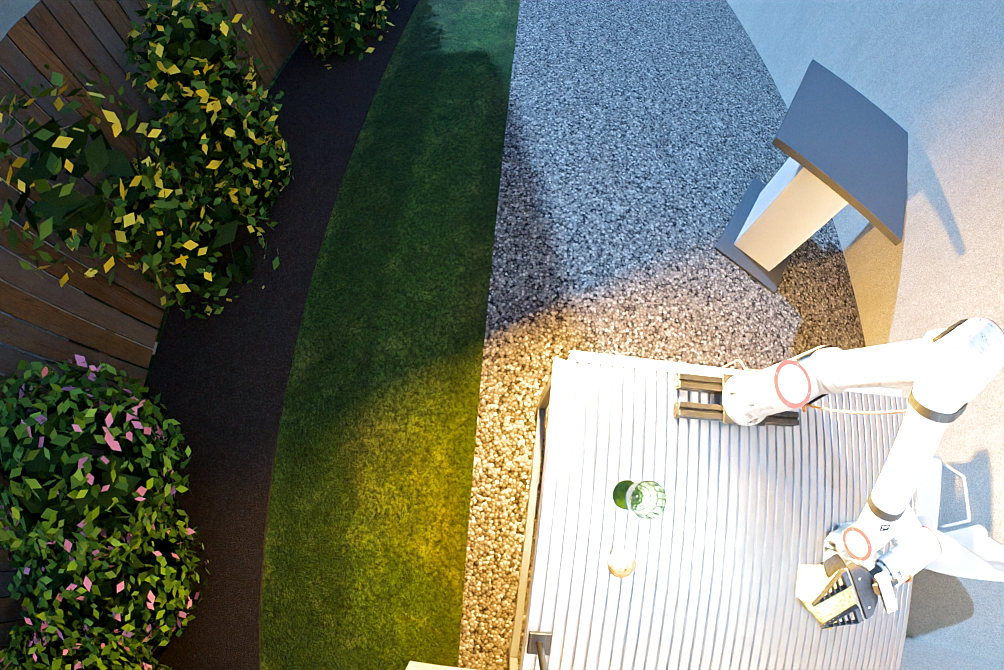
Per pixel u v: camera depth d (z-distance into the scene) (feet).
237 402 6.138
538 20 9.517
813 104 4.378
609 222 7.172
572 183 7.464
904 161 4.139
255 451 5.882
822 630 2.589
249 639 4.898
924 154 4.409
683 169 7.625
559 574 2.913
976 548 2.739
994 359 1.122
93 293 4.777
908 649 3.462
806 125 4.198
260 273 6.910
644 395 3.370
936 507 3.597
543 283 6.784
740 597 2.778
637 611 2.779
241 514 5.554
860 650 2.459
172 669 4.563
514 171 7.566
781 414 3.117
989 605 2.505
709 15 10.058
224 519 5.516
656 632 2.714
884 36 4.538
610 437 3.229
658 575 2.869
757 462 3.152
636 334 6.487
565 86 8.448
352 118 8.162
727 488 3.101
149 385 6.233
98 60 3.641
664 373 3.388
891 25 4.245
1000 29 1.920
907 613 2.506
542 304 6.664
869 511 1.762
